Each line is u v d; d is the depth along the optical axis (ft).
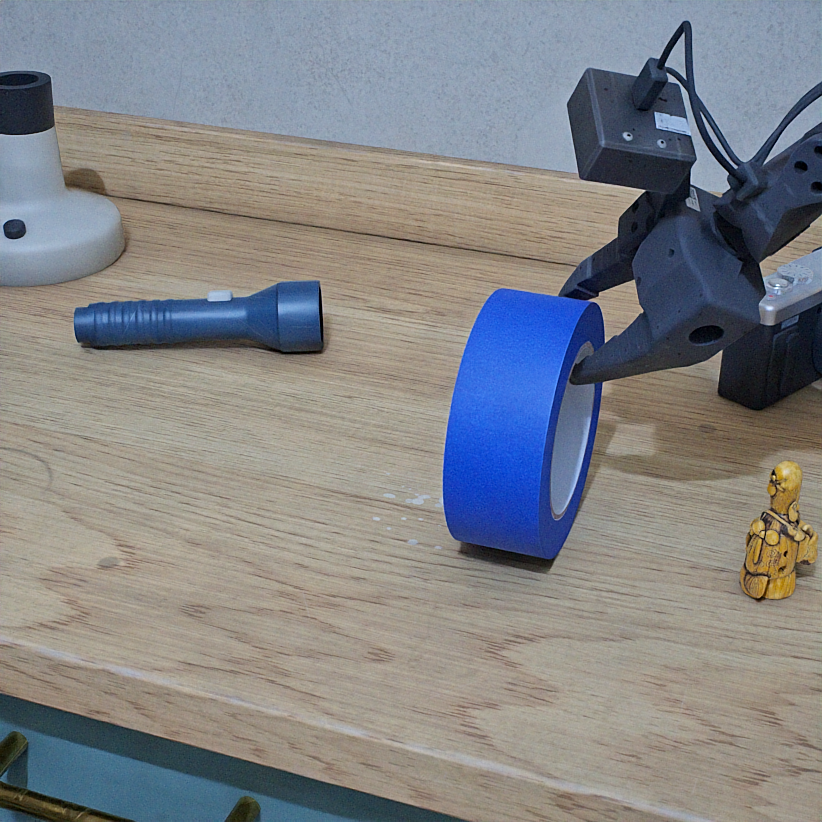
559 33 3.082
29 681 2.063
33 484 2.407
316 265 3.229
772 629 2.089
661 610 2.126
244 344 2.877
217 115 3.451
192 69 3.420
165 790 2.214
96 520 2.315
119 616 2.095
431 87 3.235
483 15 3.122
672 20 2.989
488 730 1.892
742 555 2.253
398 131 3.309
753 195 1.877
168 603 2.124
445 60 3.196
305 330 2.779
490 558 2.237
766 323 2.581
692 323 1.985
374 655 2.025
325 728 1.904
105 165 3.552
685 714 1.925
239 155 3.411
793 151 1.981
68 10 3.465
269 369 2.784
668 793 1.795
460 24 3.148
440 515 2.342
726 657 2.031
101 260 3.173
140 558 2.224
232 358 2.822
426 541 2.276
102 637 2.052
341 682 1.973
